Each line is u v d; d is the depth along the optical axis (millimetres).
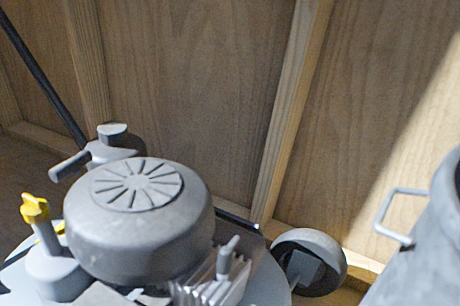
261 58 653
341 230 804
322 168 730
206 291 455
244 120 765
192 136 884
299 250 694
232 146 831
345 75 588
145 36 769
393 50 524
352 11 522
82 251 438
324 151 702
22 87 1184
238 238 438
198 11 662
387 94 569
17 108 1279
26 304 574
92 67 864
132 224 410
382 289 437
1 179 1121
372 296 479
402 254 402
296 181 790
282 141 659
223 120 797
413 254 371
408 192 425
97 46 845
